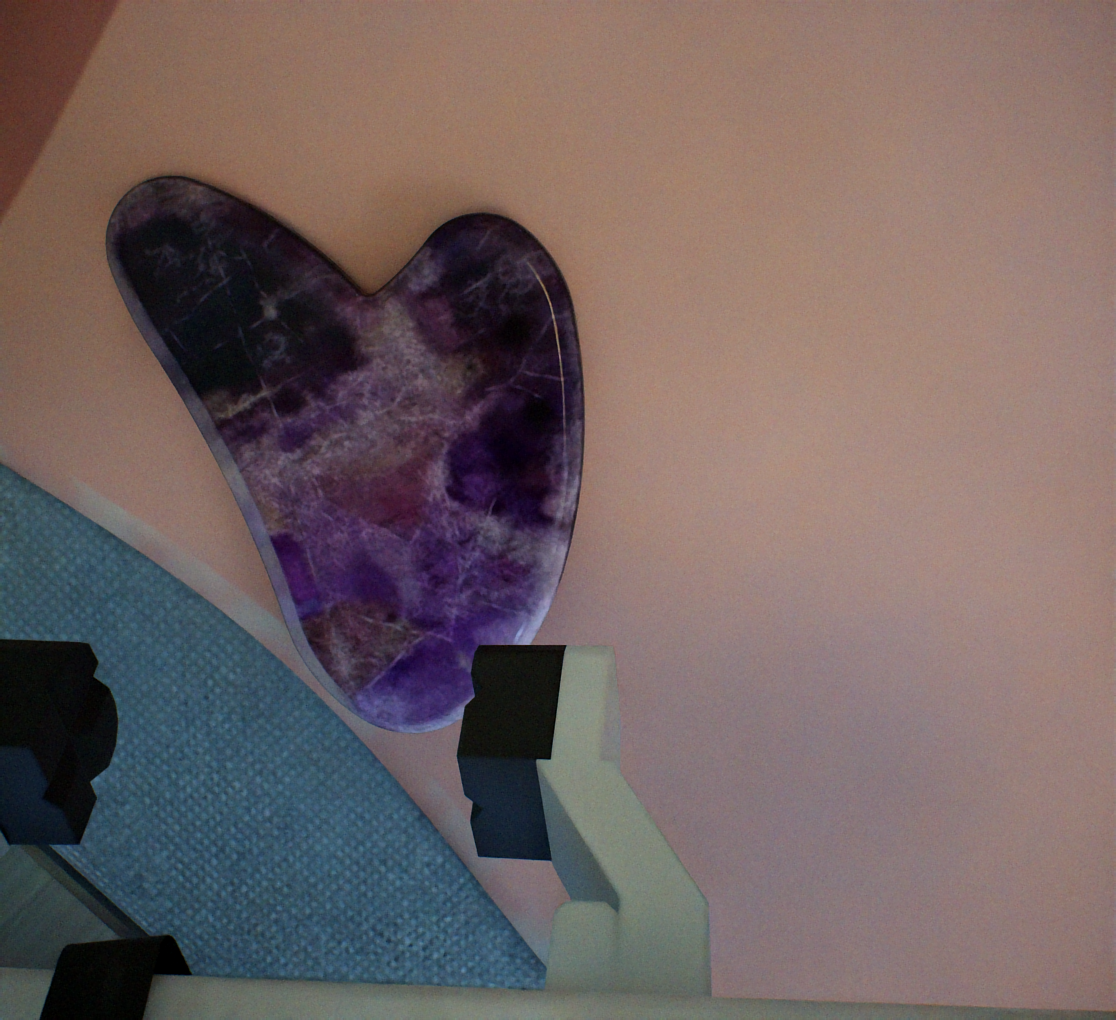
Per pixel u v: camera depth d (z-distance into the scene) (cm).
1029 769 21.9
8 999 13.0
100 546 22.5
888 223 20.2
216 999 12.8
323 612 21.5
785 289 20.5
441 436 20.7
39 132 20.8
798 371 20.8
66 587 22.7
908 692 21.8
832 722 22.0
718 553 21.5
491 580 21.1
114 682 23.0
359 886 23.5
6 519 22.5
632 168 20.3
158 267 20.5
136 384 21.6
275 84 20.4
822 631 21.7
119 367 21.5
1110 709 21.5
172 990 13.0
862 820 22.3
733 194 20.3
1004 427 20.7
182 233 20.3
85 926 26.9
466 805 22.8
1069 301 20.2
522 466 20.6
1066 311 20.2
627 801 14.9
